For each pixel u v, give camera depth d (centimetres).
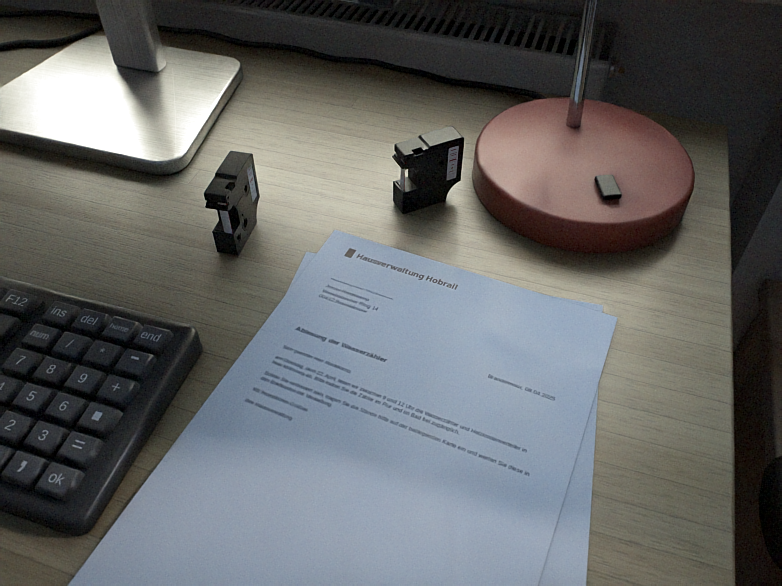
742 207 82.1
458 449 38.7
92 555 34.4
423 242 50.6
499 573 33.9
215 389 41.4
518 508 36.3
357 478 37.4
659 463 38.3
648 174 51.1
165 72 64.5
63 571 34.0
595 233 48.2
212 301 46.5
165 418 40.1
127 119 59.0
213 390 41.5
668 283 47.8
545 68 70.7
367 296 46.6
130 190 54.6
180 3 79.0
